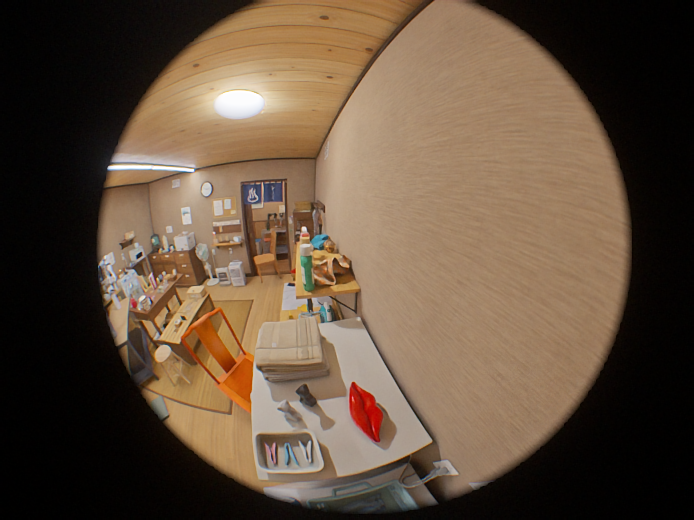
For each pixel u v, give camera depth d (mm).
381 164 495
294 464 143
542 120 84
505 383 139
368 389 414
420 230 353
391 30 247
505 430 94
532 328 126
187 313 1275
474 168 207
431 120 267
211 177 2238
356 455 200
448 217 274
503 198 170
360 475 267
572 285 83
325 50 361
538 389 85
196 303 1498
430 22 136
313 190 3130
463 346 236
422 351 348
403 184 396
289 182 2908
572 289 83
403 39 243
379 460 185
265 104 746
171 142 674
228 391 692
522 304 146
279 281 3160
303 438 228
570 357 61
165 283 1226
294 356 401
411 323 396
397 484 135
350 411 306
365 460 186
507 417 106
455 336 257
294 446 197
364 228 676
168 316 1233
